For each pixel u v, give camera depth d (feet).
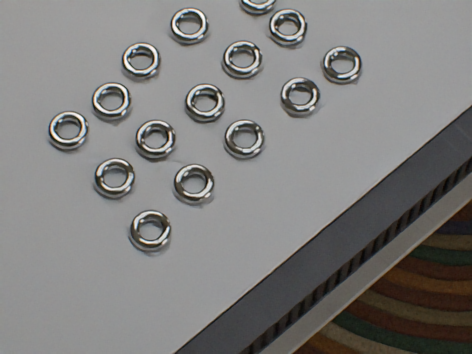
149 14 3.564
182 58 3.510
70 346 3.201
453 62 3.499
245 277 3.267
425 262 5.998
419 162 3.397
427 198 3.415
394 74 3.487
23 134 3.426
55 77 3.491
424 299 5.926
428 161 3.398
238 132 3.423
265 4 3.543
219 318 3.236
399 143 3.407
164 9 3.570
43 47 3.527
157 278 3.268
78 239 3.310
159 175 3.377
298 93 3.467
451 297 5.930
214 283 3.261
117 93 3.471
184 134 3.422
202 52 3.517
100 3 3.579
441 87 3.470
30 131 3.429
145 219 3.308
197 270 3.275
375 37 3.531
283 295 3.258
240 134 3.421
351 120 3.434
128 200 3.351
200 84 3.451
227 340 3.214
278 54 3.513
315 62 3.503
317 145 3.407
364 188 3.359
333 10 3.565
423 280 5.961
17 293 3.255
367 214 3.341
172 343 3.202
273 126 3.429
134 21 3.556
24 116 3.446
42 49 3.525
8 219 3.333
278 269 3.285
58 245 3.304
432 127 3.425
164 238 3.281
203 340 3.214
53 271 3.277
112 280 3.267
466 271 5.975
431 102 3.453
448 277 5.969
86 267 3.280
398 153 3.396
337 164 3.385
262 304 3.249
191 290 3.255
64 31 3.546
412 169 3.389
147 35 3.539
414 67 3.494
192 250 3.296
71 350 3.197
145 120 3.439
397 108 3.447
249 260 3.284
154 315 3.230
